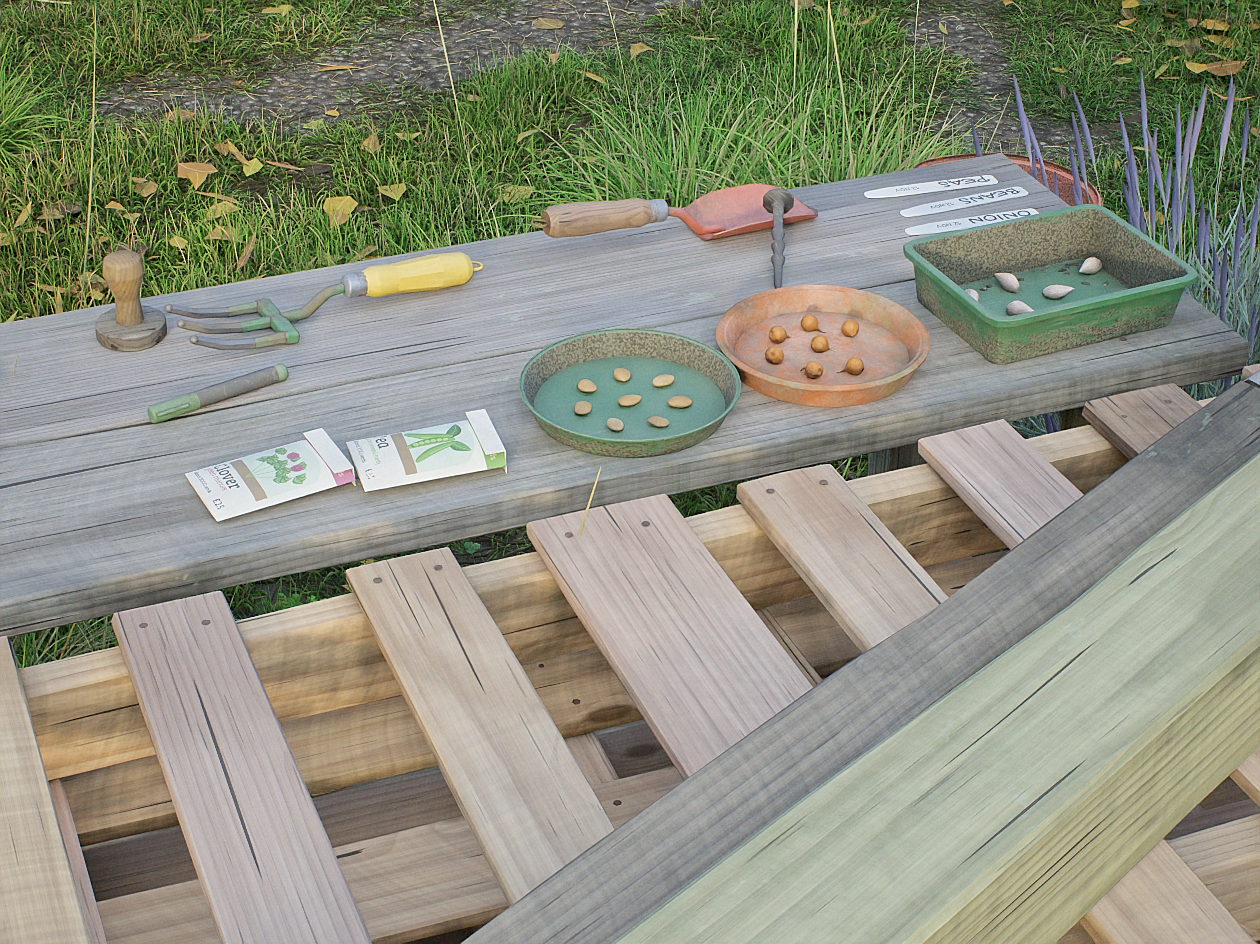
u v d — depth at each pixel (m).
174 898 1.491
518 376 1.926
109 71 4.286
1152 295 1.980
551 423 1.810
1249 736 1.410
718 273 2.099
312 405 1.881
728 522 1.704
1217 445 1.632
